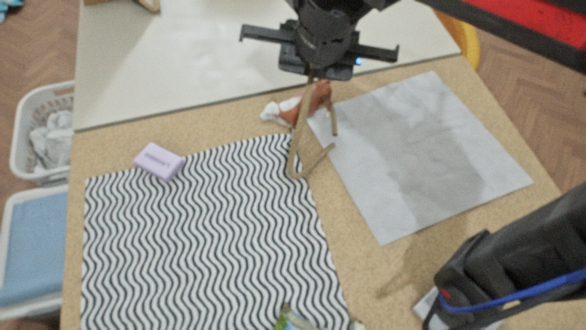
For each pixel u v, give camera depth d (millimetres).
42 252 1142
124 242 608
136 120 751
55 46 1996
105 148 706
